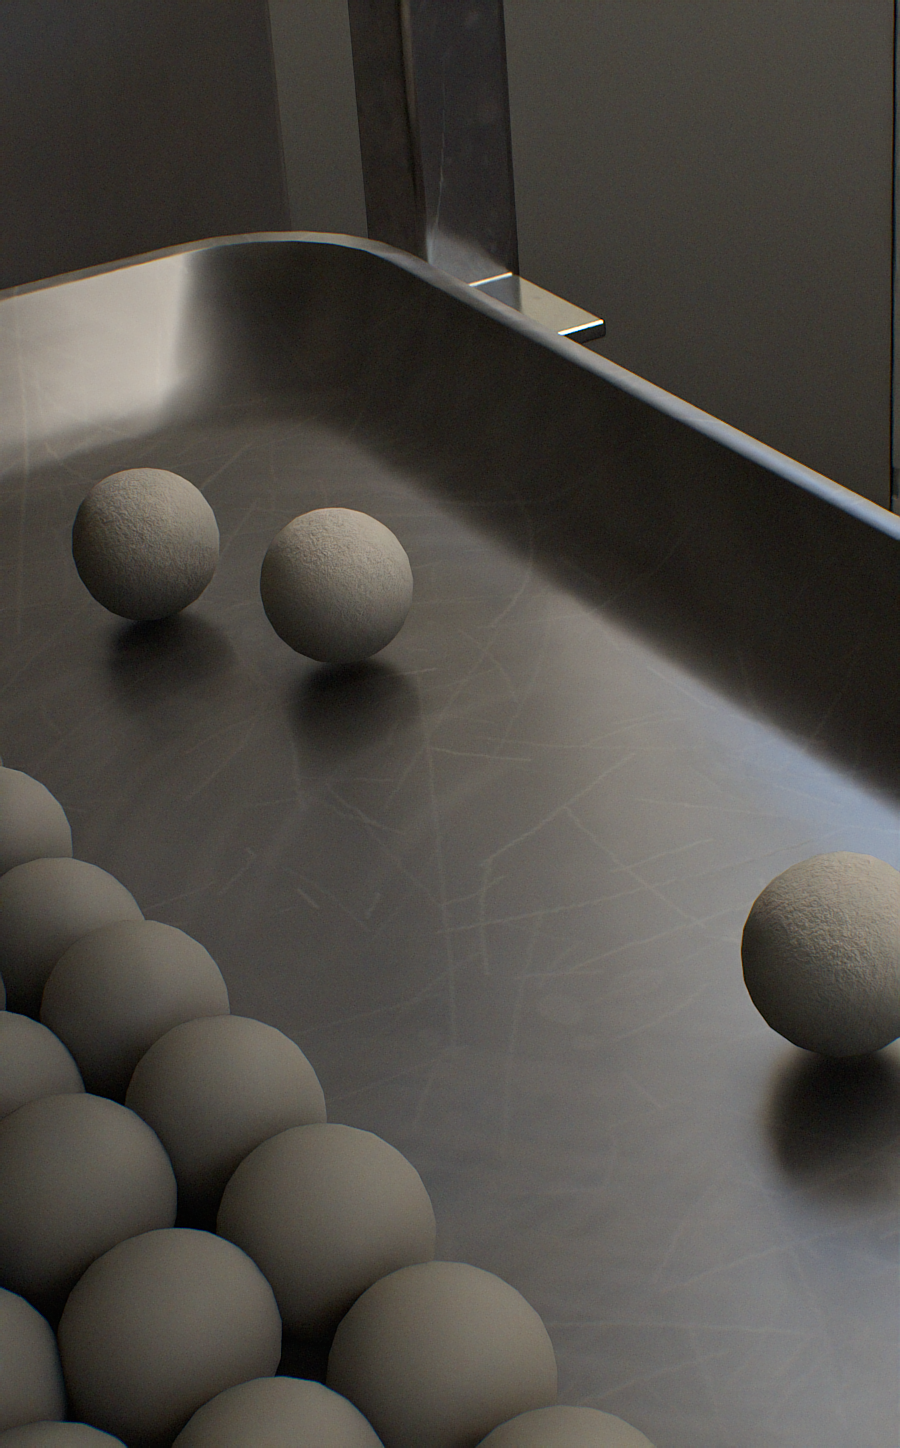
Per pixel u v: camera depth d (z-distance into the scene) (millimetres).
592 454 458
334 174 1799
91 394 516
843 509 410
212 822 394
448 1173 322
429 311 502
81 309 517
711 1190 316
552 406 469
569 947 360
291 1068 306
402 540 470
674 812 388
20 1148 291
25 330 512
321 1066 342
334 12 1742
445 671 428
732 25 1666
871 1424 282
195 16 615
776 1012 327
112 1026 318
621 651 430
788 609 415
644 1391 289
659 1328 297
